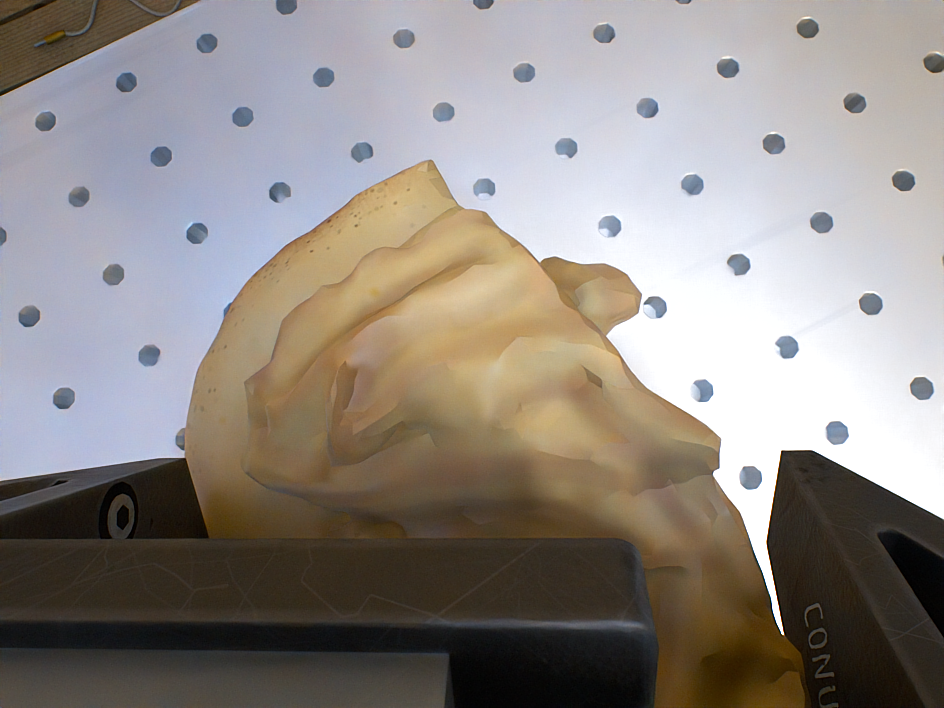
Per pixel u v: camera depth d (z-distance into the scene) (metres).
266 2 0.218
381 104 0.213
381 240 0.115
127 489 0.090
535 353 0.085
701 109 0.209
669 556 0.084
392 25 0.216
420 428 0.090
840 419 0.196
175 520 0.103
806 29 0.217
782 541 0.099
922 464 0.194
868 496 0.089
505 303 0.090
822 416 0.196
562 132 0.210
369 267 0.098
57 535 0.077
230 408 0.112
